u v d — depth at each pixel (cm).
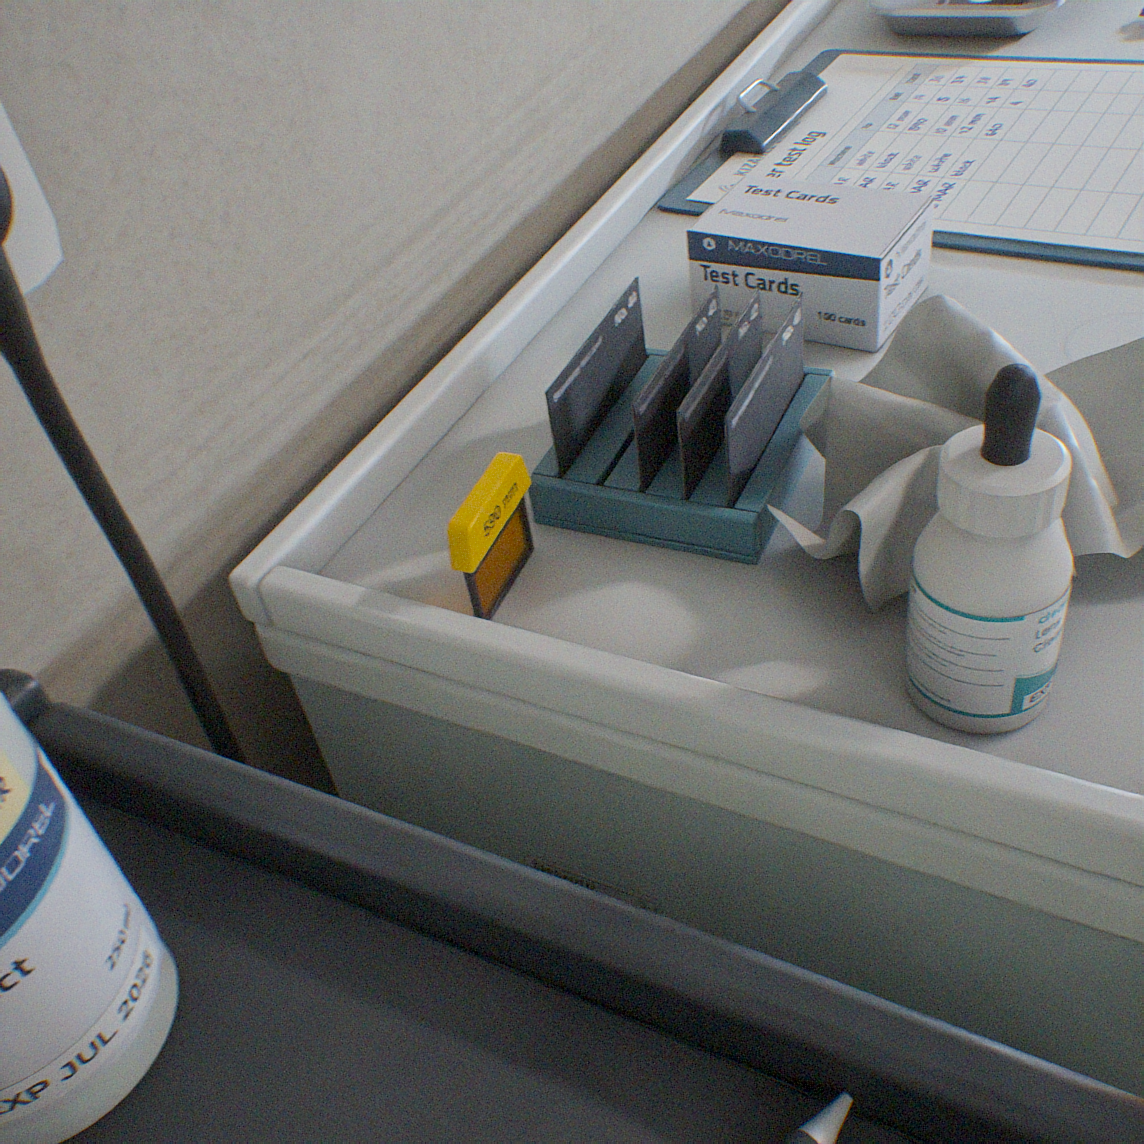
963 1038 23.1
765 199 54.7
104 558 44.4
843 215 52.4
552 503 45.4
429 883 27.4
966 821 33.2
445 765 46.1
